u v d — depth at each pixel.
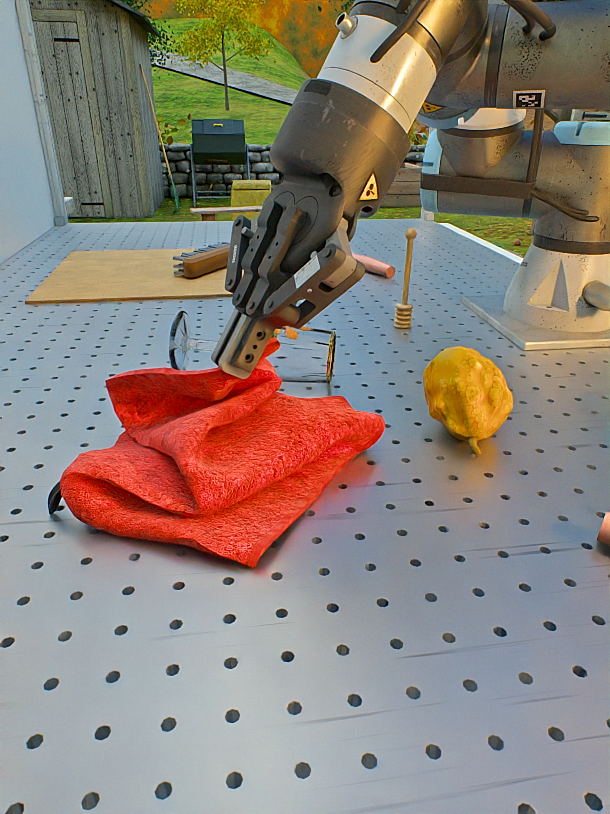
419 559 0.315
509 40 0.368
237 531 0.317
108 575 0.301
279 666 0.253
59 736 0.223
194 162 8.249
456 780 0.210
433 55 0.320
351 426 0.387
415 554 0.318
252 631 0.270
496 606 0.285
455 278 0.859
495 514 0.351
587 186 0.573
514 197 0.594
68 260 0.918
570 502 0.363
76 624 0.272
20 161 1.023
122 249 1.015
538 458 0.409
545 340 0.597
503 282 0.841
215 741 0.222
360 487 0.375
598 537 0.320
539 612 0.282
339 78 0.314
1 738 0.223
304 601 0.287
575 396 0.500
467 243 1.095
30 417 0.459
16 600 0.285
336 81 0.315
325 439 0.374
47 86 6.068
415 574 0.304
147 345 0.603
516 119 0.572
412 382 0.523
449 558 0.316
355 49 0.311
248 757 0.217
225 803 0.202
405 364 0.560
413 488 0.374
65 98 6.139
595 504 0.361
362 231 1.196
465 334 0.639
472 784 0.209
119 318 0.676
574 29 0.356
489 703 0.238
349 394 0.499
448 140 0.597
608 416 0.467
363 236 1.147
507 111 0.568
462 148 0.590
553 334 0.614
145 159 6.558
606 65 0.356
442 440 0.430
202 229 1.197
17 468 0.390
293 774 0.212
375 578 0.301
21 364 0.550
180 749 0.219
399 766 0.215
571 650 0.262
